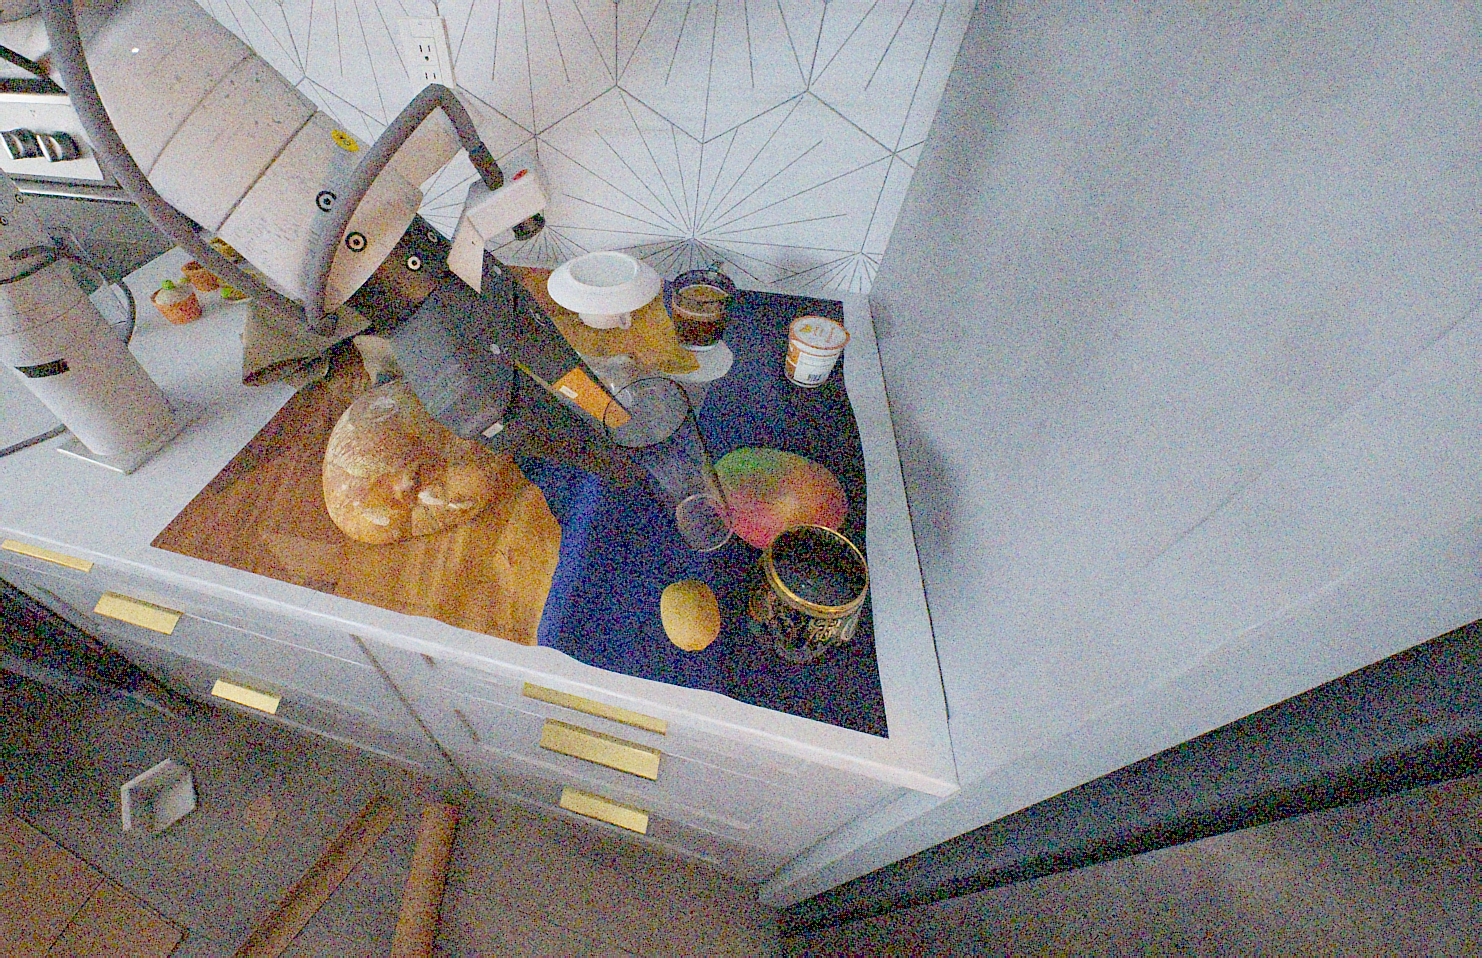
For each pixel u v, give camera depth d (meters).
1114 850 0.330
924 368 0.568
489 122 0.802
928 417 0.538
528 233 0.258
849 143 0.700
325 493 0.529
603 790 0.755
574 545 0.518
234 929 1.005
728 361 0.724
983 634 0.386
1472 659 0.184
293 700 0.902
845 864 0.603
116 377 0.593
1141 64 0.316
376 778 1.169
